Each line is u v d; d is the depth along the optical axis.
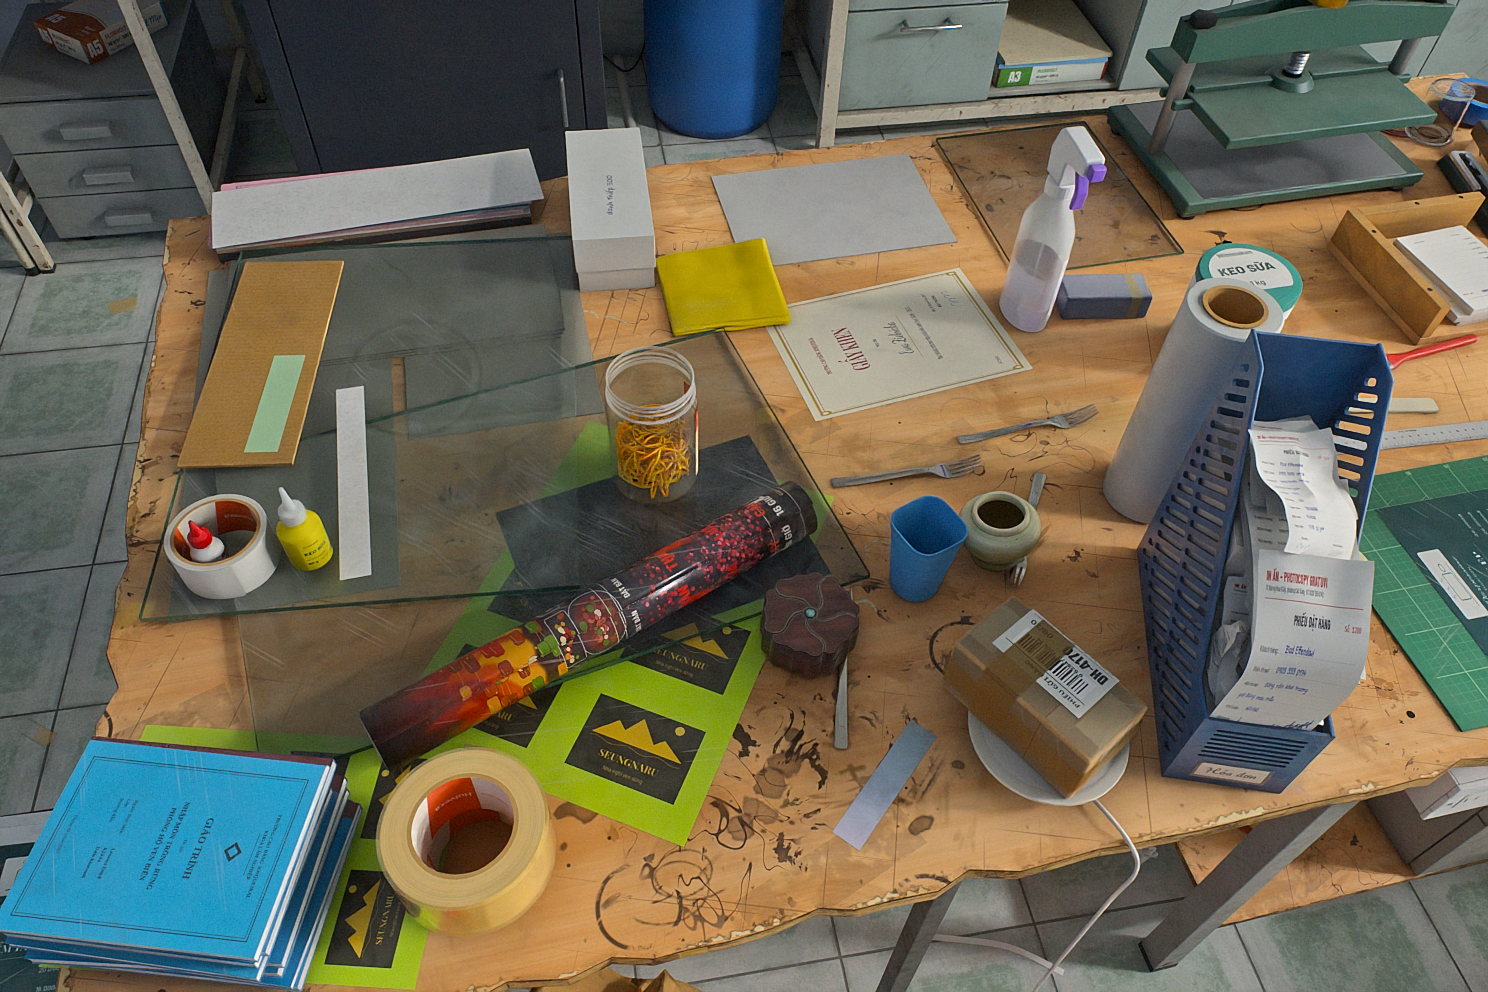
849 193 1.542
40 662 1.883
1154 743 1.017
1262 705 0.887
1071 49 2.870
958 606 1.107
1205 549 0.973
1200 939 1.513
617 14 3.089
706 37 2.694
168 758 0.858
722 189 1.539
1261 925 1.659
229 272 1.385
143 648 1.051
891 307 1.393
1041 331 1.372
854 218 1.506
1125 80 2.888
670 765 0.989
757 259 1.419
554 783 0.975
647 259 1.366
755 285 1.392
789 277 1.425
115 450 2.187
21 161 2.379
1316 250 1.491
